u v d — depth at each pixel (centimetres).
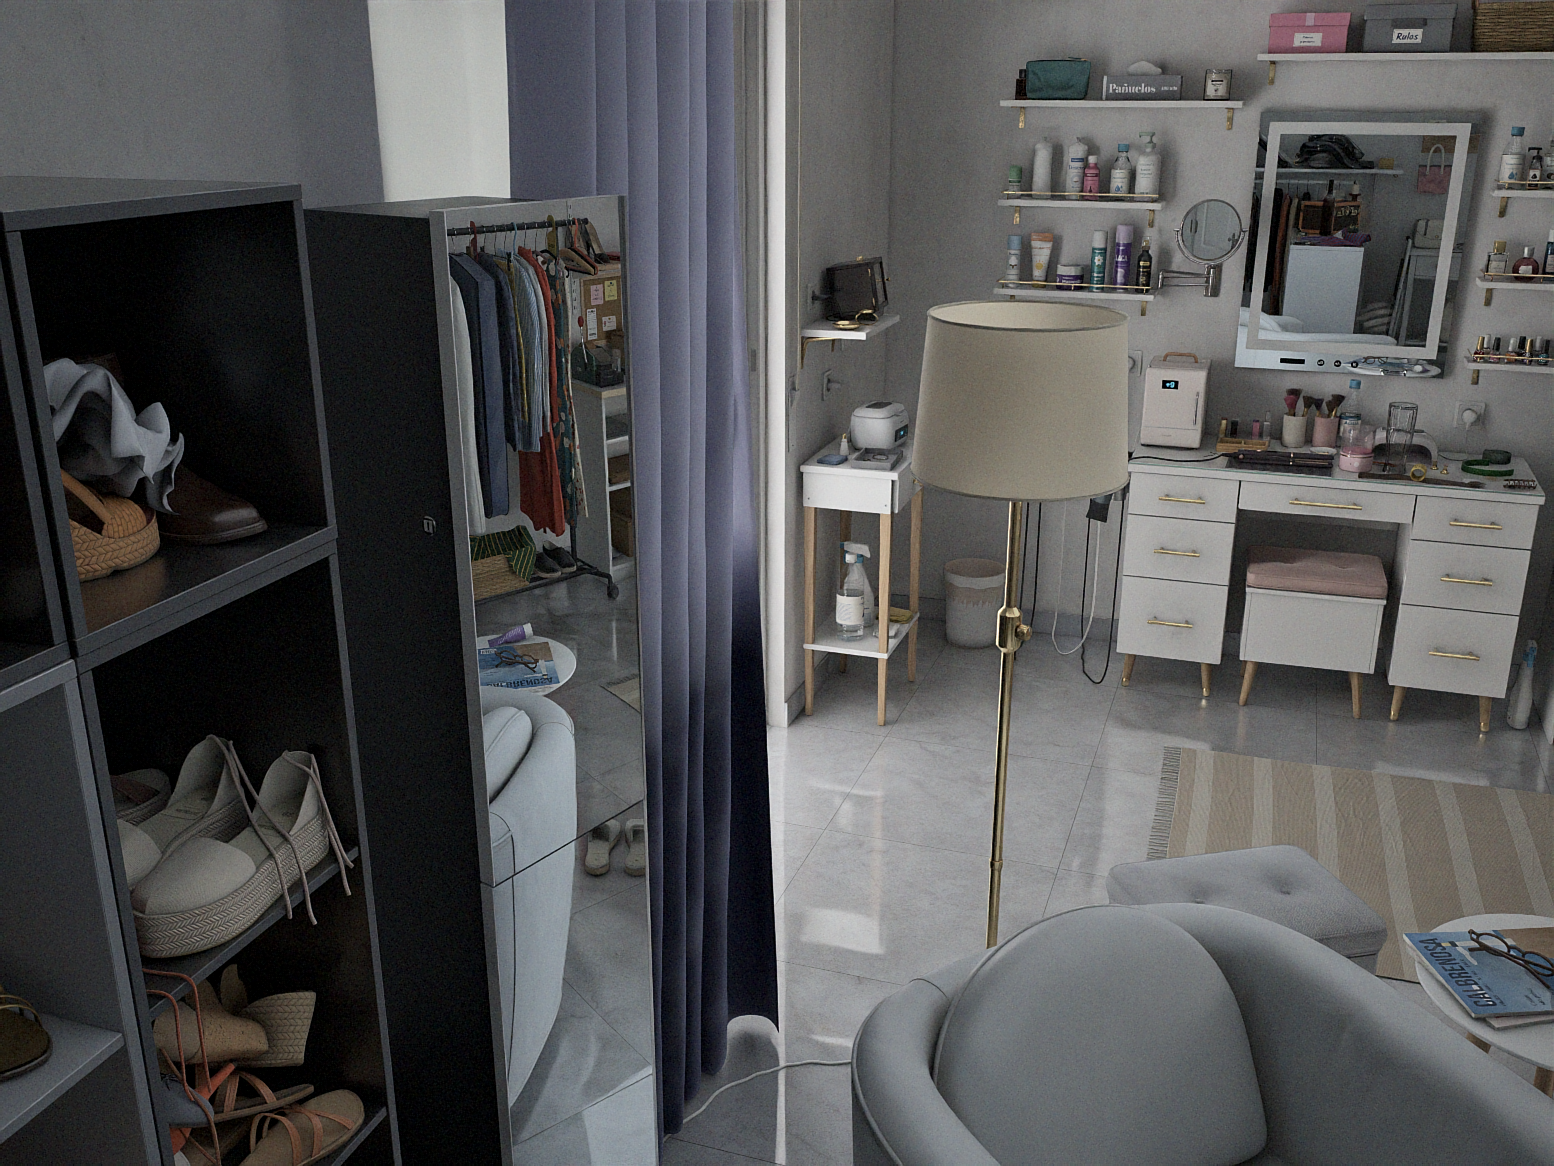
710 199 232.0
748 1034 297.3
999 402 217.2
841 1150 264.9
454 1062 204.6
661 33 208.2
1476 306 438.8
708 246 234.0
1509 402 444.1
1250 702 458.0
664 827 246.1
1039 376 215.1
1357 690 443.6
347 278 172.2
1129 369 474.7
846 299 423.5
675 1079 262.2
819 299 415.9
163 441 129.9
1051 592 511.7
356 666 192.4
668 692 238.7
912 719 445.5
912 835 376.4
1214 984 203.3
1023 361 214.8
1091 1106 189.4
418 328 167.4
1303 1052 203.4
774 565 423.7
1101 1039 191.6
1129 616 457.4
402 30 225.0
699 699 250.7
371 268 169.2
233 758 158.2
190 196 123.0
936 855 366.6
